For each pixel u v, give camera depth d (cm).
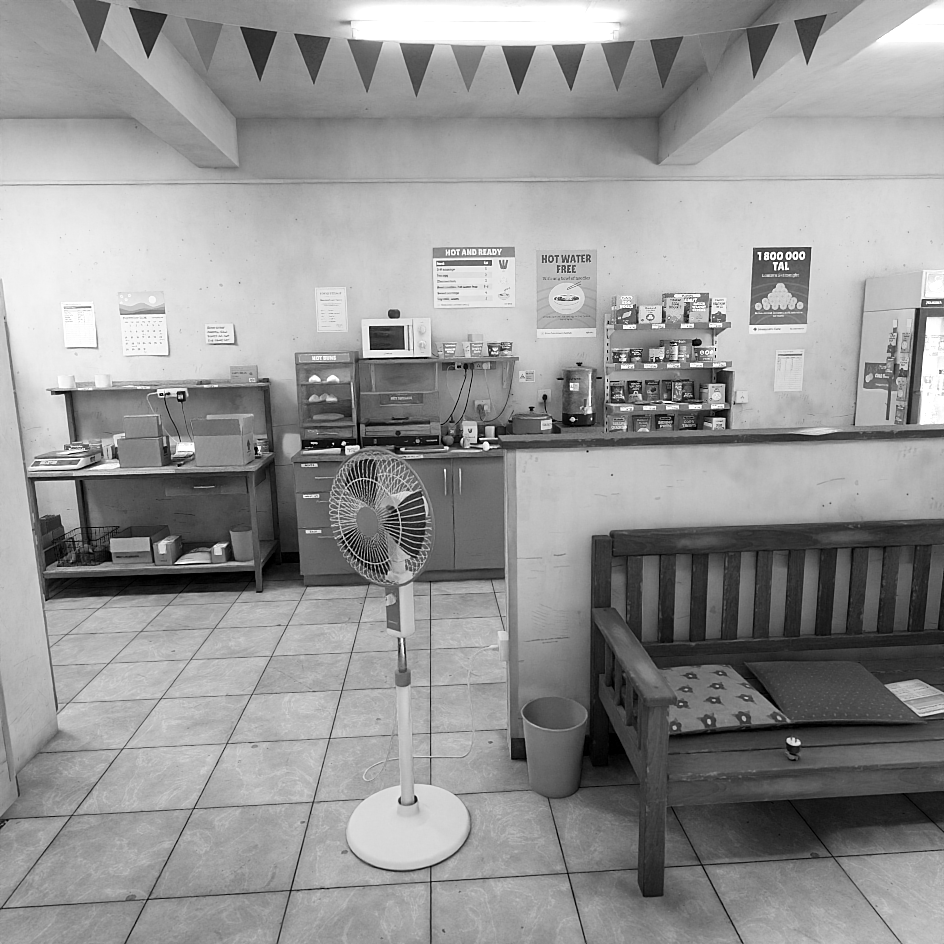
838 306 505.4
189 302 478.2
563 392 486.2
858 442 252.4
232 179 465.0
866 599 263.3
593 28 332.1
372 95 422.9
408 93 420.8
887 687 237.0
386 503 208.8
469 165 473.7
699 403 486.6
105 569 443.0
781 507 254.9
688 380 503.5
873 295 491.6
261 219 471.7
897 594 263.7
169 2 305.2
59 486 494.3
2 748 240.0
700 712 213.0
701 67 389.6
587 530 252.0
